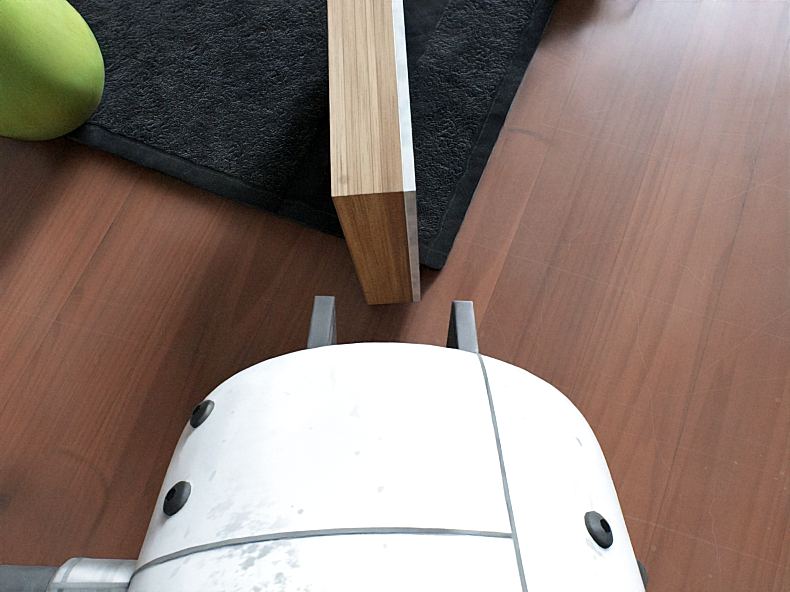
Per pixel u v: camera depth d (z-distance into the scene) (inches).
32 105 9.95
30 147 11.93
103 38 12.44
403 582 2.57
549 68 11.70
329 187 11.03
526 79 11.66
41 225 11.38
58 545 9.59
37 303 10.89
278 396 3.47
